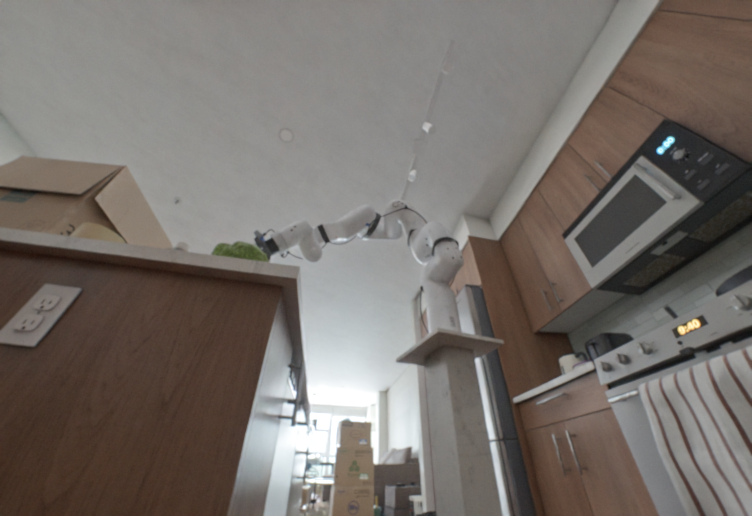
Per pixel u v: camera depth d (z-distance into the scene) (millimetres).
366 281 3367
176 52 1467
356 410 9097
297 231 866
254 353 424
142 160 2021
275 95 1709
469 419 573
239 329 443
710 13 885
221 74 1584
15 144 1768
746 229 946
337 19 1391
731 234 986
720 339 624
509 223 2234
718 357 580
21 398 303
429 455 2488
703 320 662
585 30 1393
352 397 7977
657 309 1265
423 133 1927
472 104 1770
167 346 395
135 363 367
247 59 1529
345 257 3023
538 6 1322
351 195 2386
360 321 4158
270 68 1577
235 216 2534
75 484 267
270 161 2100
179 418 339
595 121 1432
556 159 1744
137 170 2089
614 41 1297
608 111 1347
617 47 1279
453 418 559
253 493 406
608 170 1333
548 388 1211
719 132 855
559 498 1049
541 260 1813
